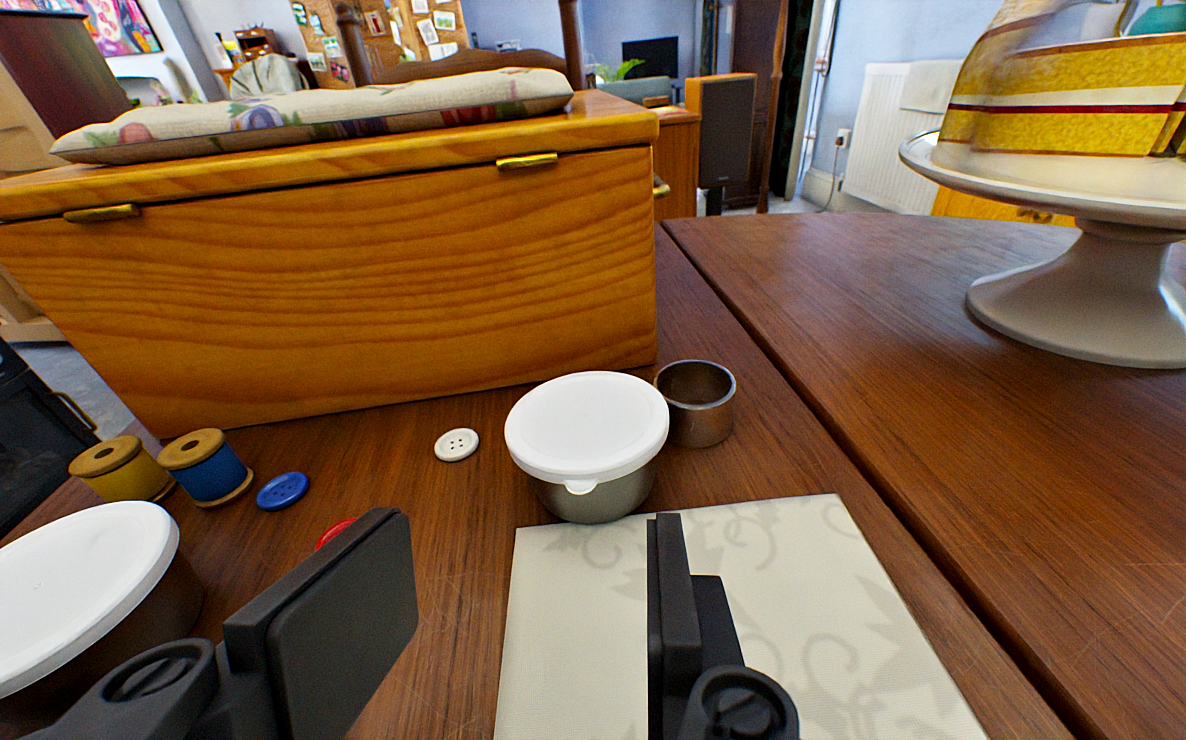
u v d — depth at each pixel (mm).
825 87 2750
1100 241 280
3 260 221
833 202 2804
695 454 239
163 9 3891
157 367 262
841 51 2562
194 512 237
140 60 4030
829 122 2762
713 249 475
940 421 243
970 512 197
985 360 283
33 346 2243
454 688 159
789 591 173
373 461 257
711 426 236
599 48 4678
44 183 207
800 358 302
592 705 148
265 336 260
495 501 225
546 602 178
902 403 257
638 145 234
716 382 260
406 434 274
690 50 4794
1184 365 260
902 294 360
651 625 64
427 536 212
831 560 182
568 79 783
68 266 226
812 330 329
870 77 2243
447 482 239
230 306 248
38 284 229
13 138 1646
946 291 358
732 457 235
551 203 241
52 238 219
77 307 238
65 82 1554
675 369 262
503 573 193
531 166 226
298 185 227
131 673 61
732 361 306
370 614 88
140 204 217
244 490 244
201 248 230
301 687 70
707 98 1816
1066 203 204
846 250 442
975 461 219
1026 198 216
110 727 52
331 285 249
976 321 319
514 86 236
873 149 2297
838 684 147
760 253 455
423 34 3674
